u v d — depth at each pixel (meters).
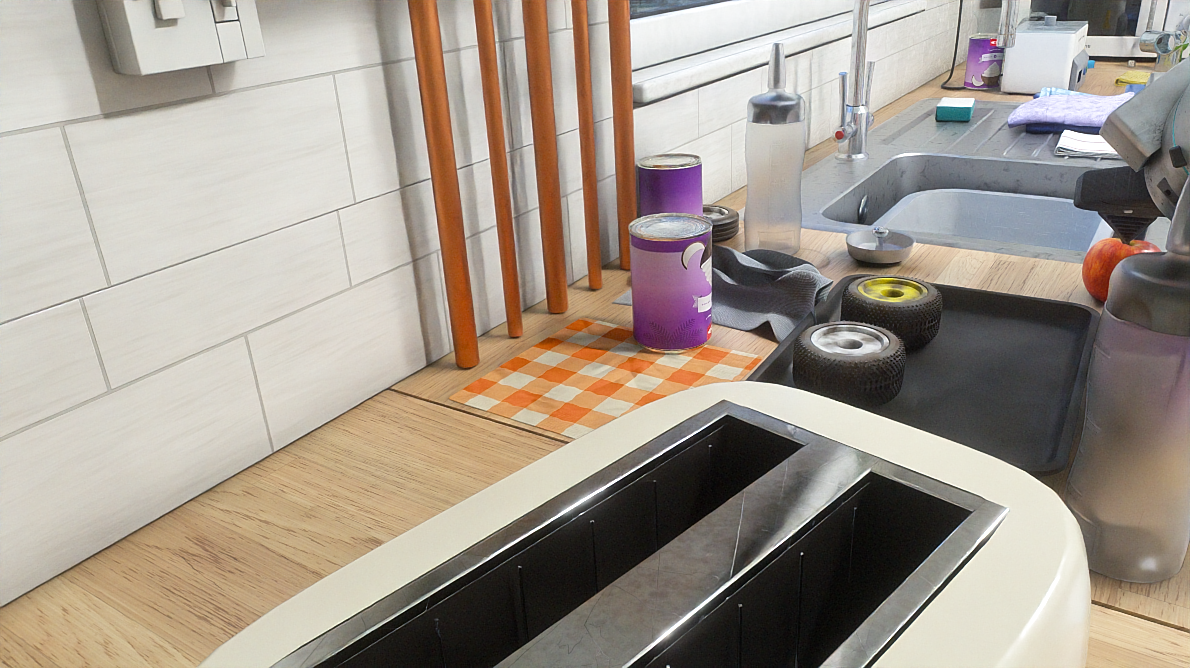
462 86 0.771
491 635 0.253
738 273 0.940
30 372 0.514
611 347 0.817
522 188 0.868
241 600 0.522
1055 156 1.396
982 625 0.213
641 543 0.294
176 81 0.555
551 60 0.869
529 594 0.260
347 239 0.695
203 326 0.603
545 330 0.863
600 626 0.218
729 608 0.233
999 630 0.211
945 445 0.287
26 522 0.528
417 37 0.676
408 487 0.623
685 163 0.983
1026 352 0.764
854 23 1.340
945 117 1.667
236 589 0.532
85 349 0.539
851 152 1.405
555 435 0.678
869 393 0.673
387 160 0.714
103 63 0.517
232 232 0.608
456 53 0.757
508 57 0.814
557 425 0.691
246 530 0.586
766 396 0.323
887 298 0.782
